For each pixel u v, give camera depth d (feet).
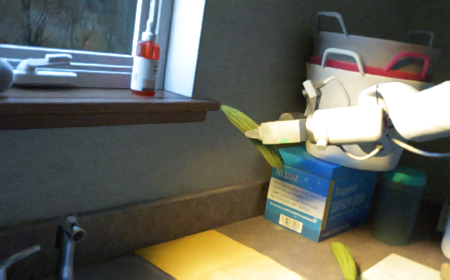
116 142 3.214
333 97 3.918
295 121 3.188
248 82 4.018
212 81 3.712
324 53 3.834
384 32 5.482
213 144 3.906
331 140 3.216
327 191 3.998
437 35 5.680
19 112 2.552
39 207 2.930
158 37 3.653
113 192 3.304
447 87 2.502
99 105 2.891
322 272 3.579
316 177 4.056
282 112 4.471
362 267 3.764
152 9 3.599
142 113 3.224
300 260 3.720
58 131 2.890
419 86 3.803
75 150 3.007
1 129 2.577
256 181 4.397
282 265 3.592
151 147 3.444
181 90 3.666
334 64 3.877
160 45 3.686
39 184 2.890
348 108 3.188
